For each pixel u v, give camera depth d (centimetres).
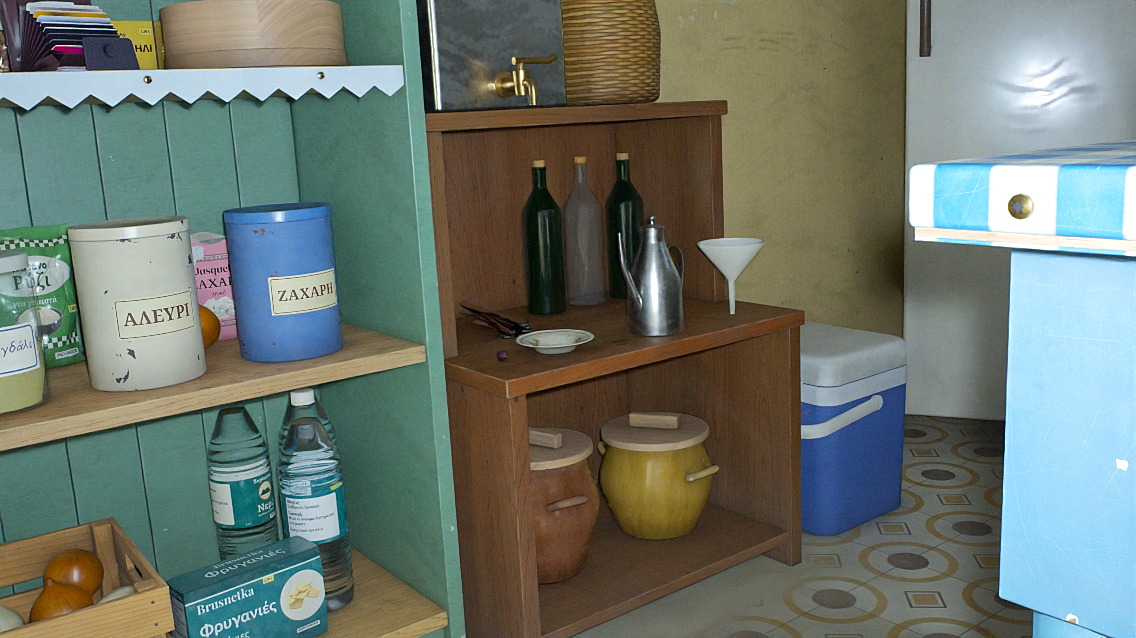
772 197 228.6
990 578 168.0
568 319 171.7
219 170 150.7
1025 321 41.2
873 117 247.2
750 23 217.5
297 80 118.9
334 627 138.5
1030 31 206.8
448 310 147.3
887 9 245.4
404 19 125.8
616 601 153.5
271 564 130.3
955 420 251.1
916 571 172.0
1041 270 40.3
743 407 179.3
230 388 118.8
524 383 135.4
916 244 224.6
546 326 167.0
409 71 127.2
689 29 207.1
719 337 157.2
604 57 164.8
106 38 111.2
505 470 138.6
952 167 39.5
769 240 229.8
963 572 170.7
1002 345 221.3
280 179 156.6
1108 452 39.3
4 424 106.6
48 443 140.9
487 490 143.3
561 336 152.6
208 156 149.5
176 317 119.1
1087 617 41.1
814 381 182.5
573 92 167.7
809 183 235.7
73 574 133.5
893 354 190.7
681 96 208.0
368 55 133.8
